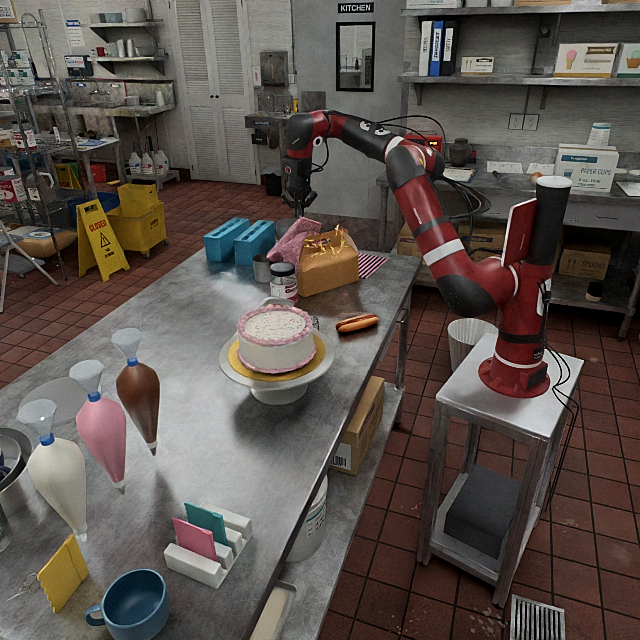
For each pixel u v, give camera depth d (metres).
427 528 1.804
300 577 1.634
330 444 1.215
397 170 1.394
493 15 3.173
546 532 2.035
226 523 0.986
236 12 5.485
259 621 1.508
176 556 0.918
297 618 1.523
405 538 2.024
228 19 5.564
